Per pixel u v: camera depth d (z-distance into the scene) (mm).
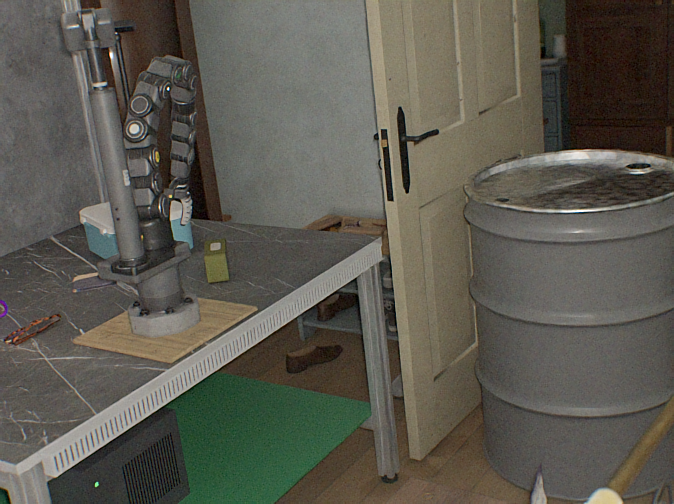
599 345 2503
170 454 2413
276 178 4161
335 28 3740
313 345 3718
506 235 2498
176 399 3023
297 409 2870
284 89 3977
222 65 4120
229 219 4319
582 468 2632
